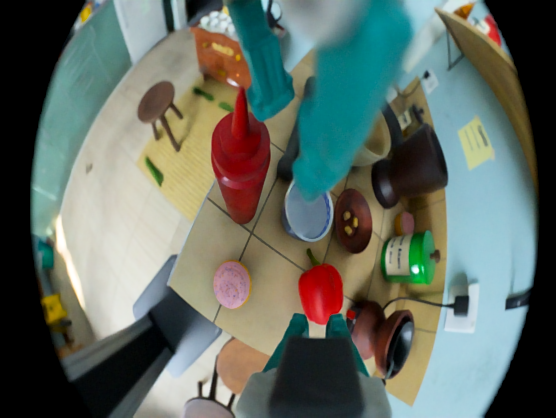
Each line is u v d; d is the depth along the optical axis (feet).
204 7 4.307
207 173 3.088
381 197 1.142
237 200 0.463
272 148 0.999
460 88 0.730
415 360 0.617
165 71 3.182
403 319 0.675
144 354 1.007
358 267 1.020
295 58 3.666
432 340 0.569
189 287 0.697
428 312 0.717
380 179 1.120
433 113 1.254
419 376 0.509
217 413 1.289
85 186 1.732
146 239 2.413
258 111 0.265
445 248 0.769
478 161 0.534
